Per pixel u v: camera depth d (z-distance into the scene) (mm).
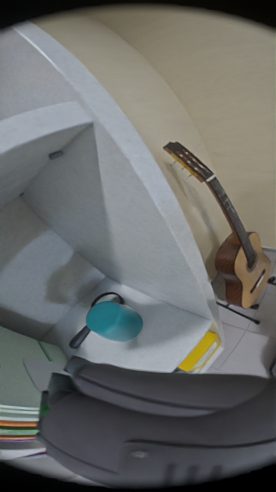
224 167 795
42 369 169
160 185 88
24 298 313
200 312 238
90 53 172
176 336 247
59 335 337
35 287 330
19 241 293
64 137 62
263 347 597
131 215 114
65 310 390
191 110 569
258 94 304
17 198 271
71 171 105
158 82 420
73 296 402
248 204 906
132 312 263
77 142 75
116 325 224
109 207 121
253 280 690
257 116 420
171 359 212
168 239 113
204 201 804
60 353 273
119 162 75
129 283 344
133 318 252
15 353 169
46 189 162
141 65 322
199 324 249
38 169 117
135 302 347
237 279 625
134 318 254
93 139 68
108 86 305
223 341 468
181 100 532
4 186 93
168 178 585
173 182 609
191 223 749
